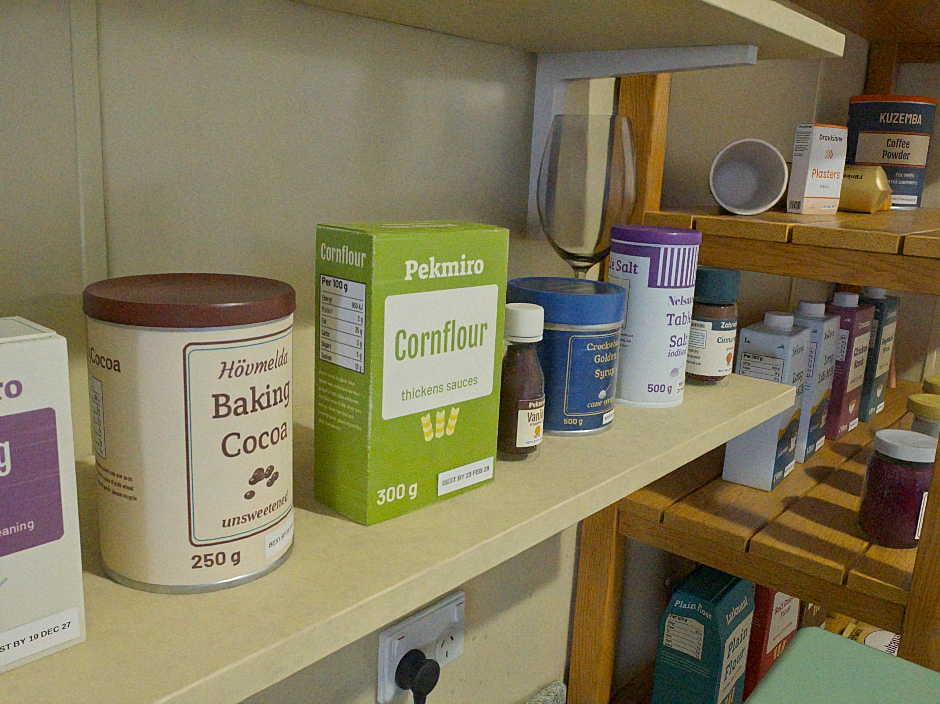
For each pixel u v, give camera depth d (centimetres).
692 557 90.4
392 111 64.7
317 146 59.8
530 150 78.9
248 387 34.6
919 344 155.2
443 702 84.9
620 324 58.3
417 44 65.4
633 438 58.3
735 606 100.7
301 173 59.2
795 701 53.6
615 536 96.3
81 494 44.6
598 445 56.5
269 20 54.9
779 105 122.8
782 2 116.9
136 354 32.9
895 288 73.3
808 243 77.1
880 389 129.2
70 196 47.2
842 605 80.4
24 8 43.5
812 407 105.8
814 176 97.2
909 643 76.1
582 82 83.3
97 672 29.7
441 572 39.2
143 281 38.0
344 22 59.6
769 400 69.8
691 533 89.4
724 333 71.3
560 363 56.8
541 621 97.1
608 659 101.1
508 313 50.9
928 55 143.2
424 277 41.7
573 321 56.0
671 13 52.8
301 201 59.6
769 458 96.7
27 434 28.4
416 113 66.7
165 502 34.3
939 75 146.7
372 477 41.9
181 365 33.0
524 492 47.9
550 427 57.9
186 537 34.7
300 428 57.0
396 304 40.7
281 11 55.4
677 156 101.4
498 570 88.1
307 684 69.2
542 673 99.6
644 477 54.0
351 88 61.2
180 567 35.0
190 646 31.6
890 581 77.2
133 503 34.5
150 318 32.4
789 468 102.1
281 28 55.7
